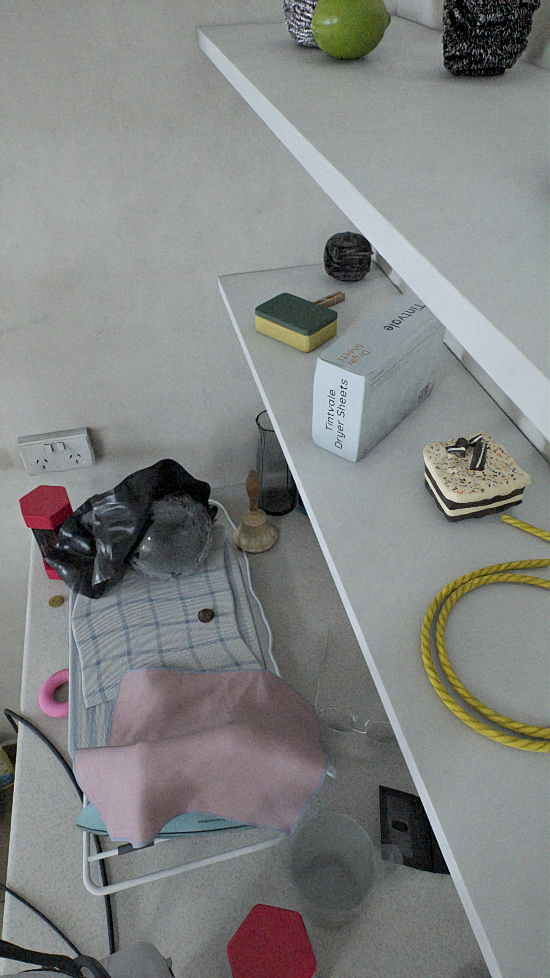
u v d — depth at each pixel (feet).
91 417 3.510
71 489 3.824
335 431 2.028
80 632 2.970
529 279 0.837
